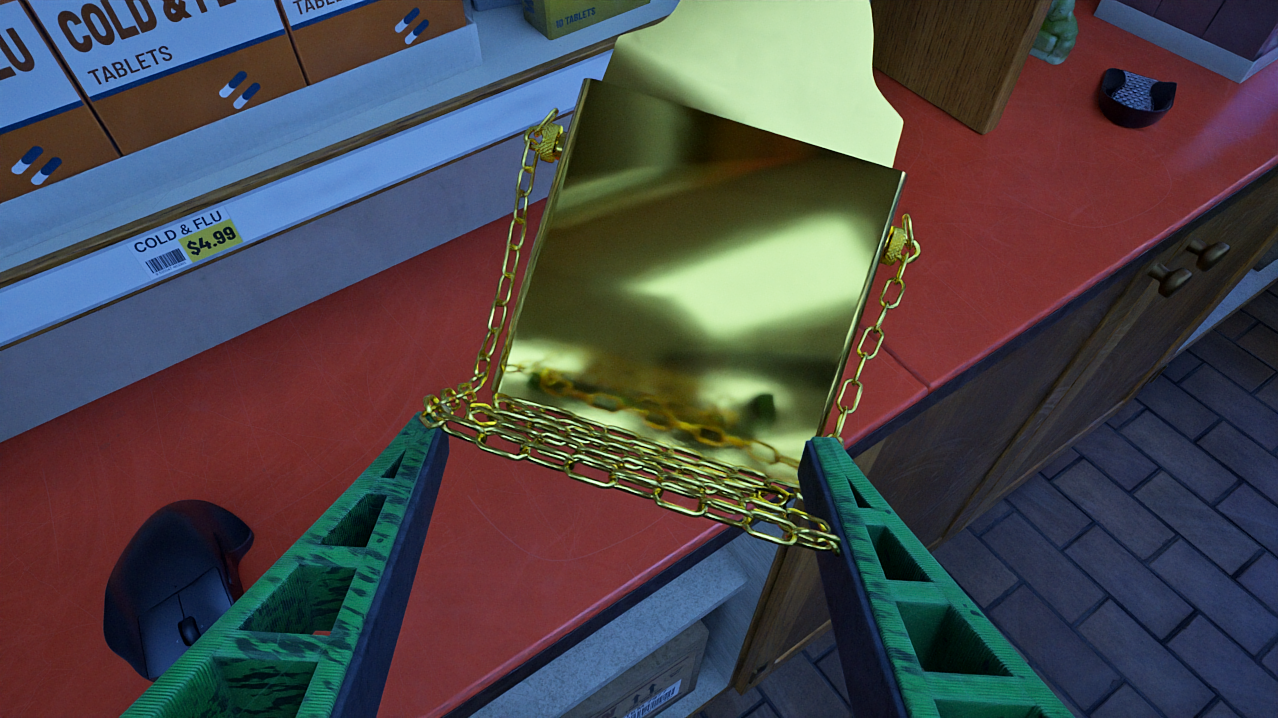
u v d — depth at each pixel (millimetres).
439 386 561
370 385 563
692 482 112
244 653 87
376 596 96
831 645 1330
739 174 148
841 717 1261
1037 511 1469
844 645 105
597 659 836
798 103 148
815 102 148
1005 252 628
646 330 150
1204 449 1540
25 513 508
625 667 834
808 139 148
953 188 675
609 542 486
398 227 610
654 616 862
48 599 473
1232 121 721
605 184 149
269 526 498
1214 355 1677
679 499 503
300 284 594
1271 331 1712
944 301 598
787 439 150
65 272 322
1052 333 751
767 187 148
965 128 724
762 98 148
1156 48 795
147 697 81
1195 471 1512
